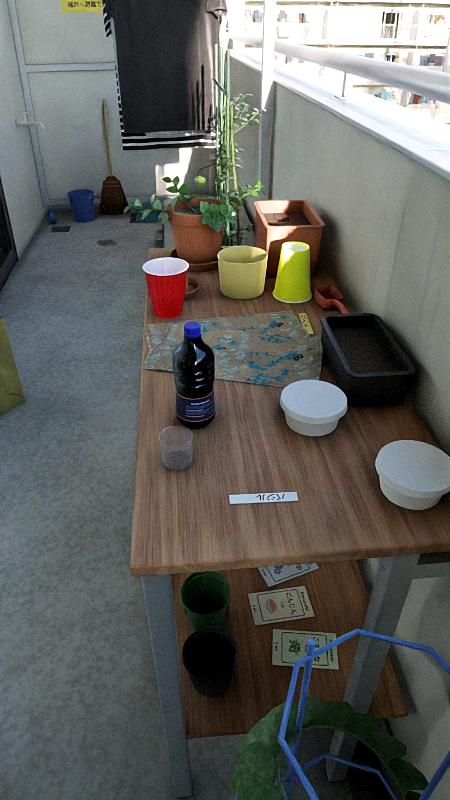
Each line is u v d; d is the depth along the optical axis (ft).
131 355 8.199
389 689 3.218
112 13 6.081
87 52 12.003
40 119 12.695
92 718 3.952
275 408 2.891
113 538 5.343
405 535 2.183
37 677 4.202
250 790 1.771
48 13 11.512
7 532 5.403
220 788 3.578
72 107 12.614
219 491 2.392
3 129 10.721
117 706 4.024
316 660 3.366
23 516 5.577
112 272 10.834
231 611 3.660
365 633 1.828
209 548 2.137
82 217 13.423
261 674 3.303
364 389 2.826
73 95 12.472
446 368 2.613
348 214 3.963
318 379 3.109
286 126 5.889
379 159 3.300
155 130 6.815
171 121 6.764
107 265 11.139
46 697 4.075
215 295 4.046
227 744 3.806
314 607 3.681
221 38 6.658
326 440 2.673
